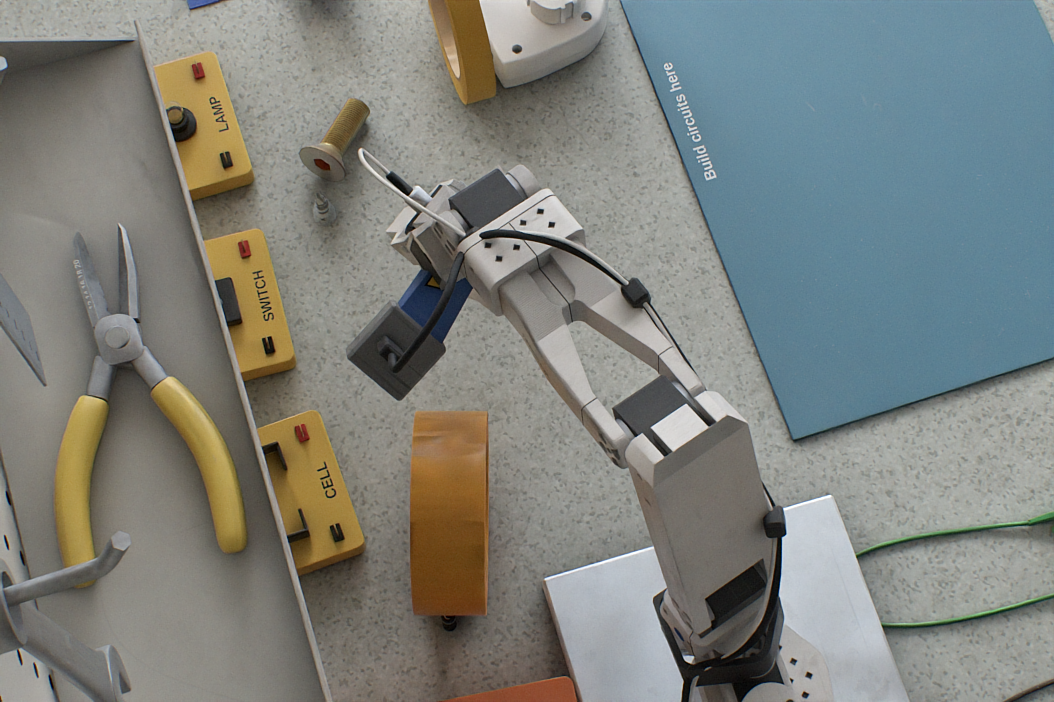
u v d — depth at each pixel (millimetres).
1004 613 1128
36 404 812
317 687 774
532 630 1125
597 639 1107
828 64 1239
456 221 956
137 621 783
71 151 849
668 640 1031
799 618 1111
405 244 1044
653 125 1229
